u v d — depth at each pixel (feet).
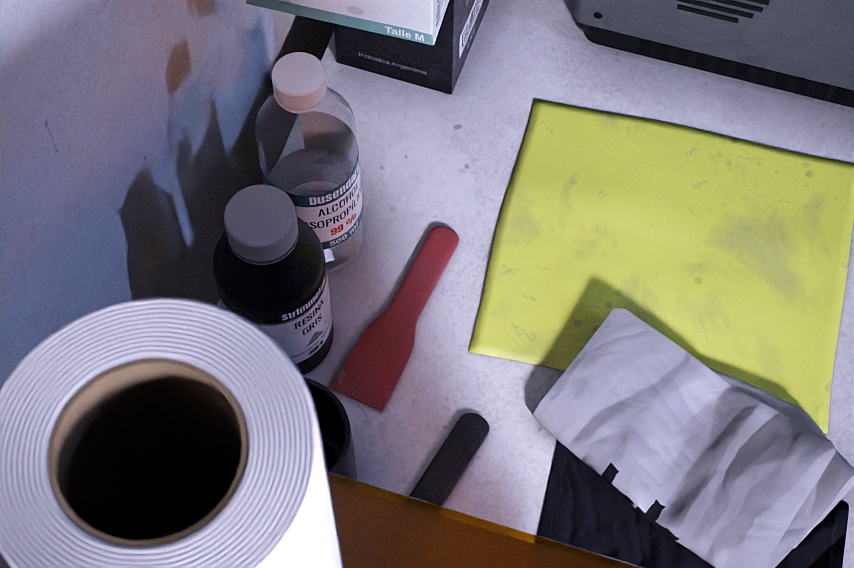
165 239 3.555
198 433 1.257
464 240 3.637
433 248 3.609
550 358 3.480
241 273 3.108
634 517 3.298
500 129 3.786
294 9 3.028
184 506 1.409
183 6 3.252
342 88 3.853
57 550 1.070
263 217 3.030
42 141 2.734
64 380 1.132
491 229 3.650
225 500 1.087
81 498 1.195
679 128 3.772
